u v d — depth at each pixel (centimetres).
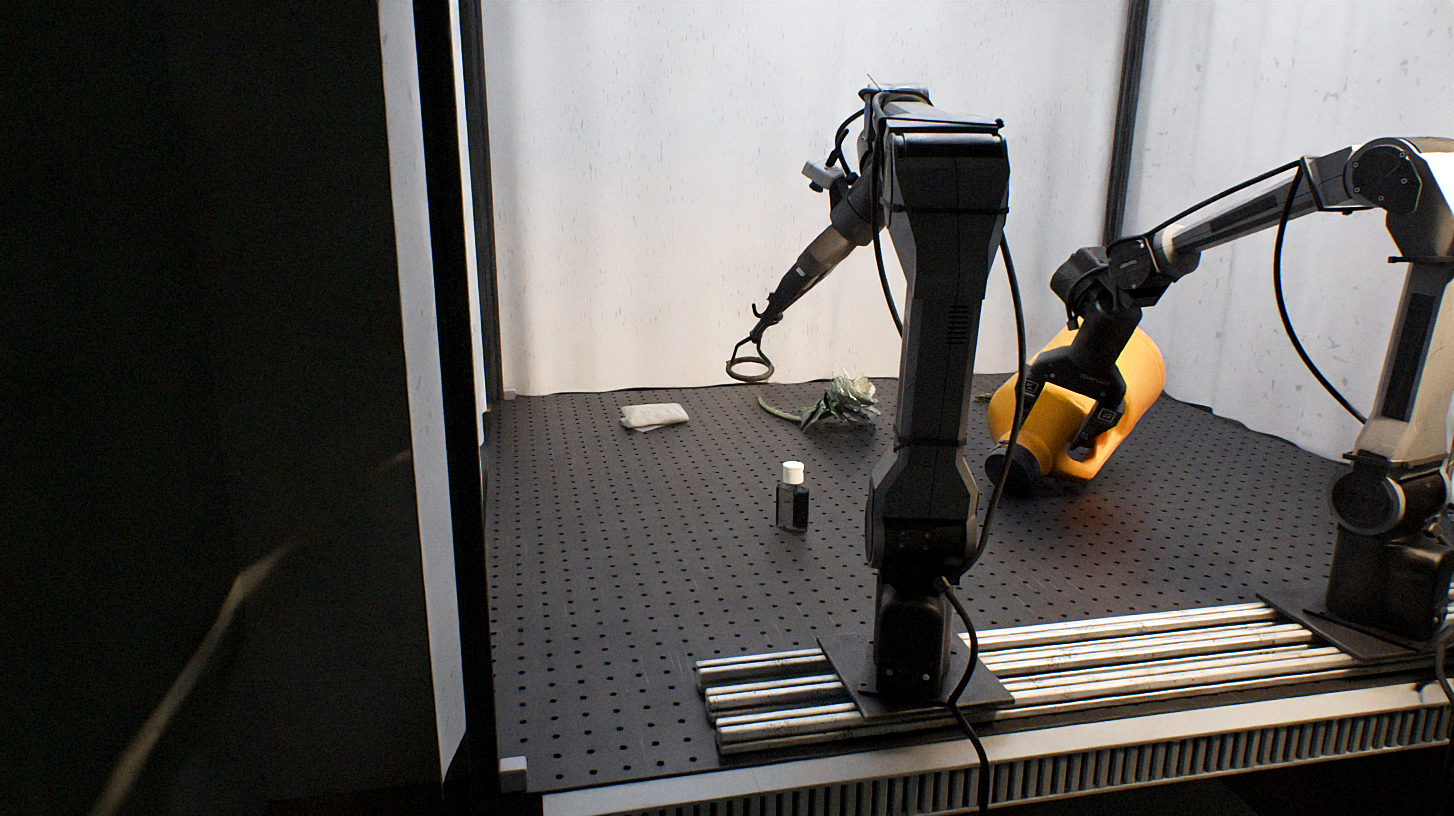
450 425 62.6
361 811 194.5
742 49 170.3
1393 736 83.6
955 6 176.2
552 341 176.4
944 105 180.2
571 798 70.5
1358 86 137.2
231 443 177.8
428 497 66.9
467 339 61.4
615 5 164.4
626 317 179.3
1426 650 86.2
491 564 107.8
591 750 75.7
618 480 134.1
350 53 164.6
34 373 114.2
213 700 167.9
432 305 67.2
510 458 142.9
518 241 170.1
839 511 123.6
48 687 114.4
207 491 169.1
